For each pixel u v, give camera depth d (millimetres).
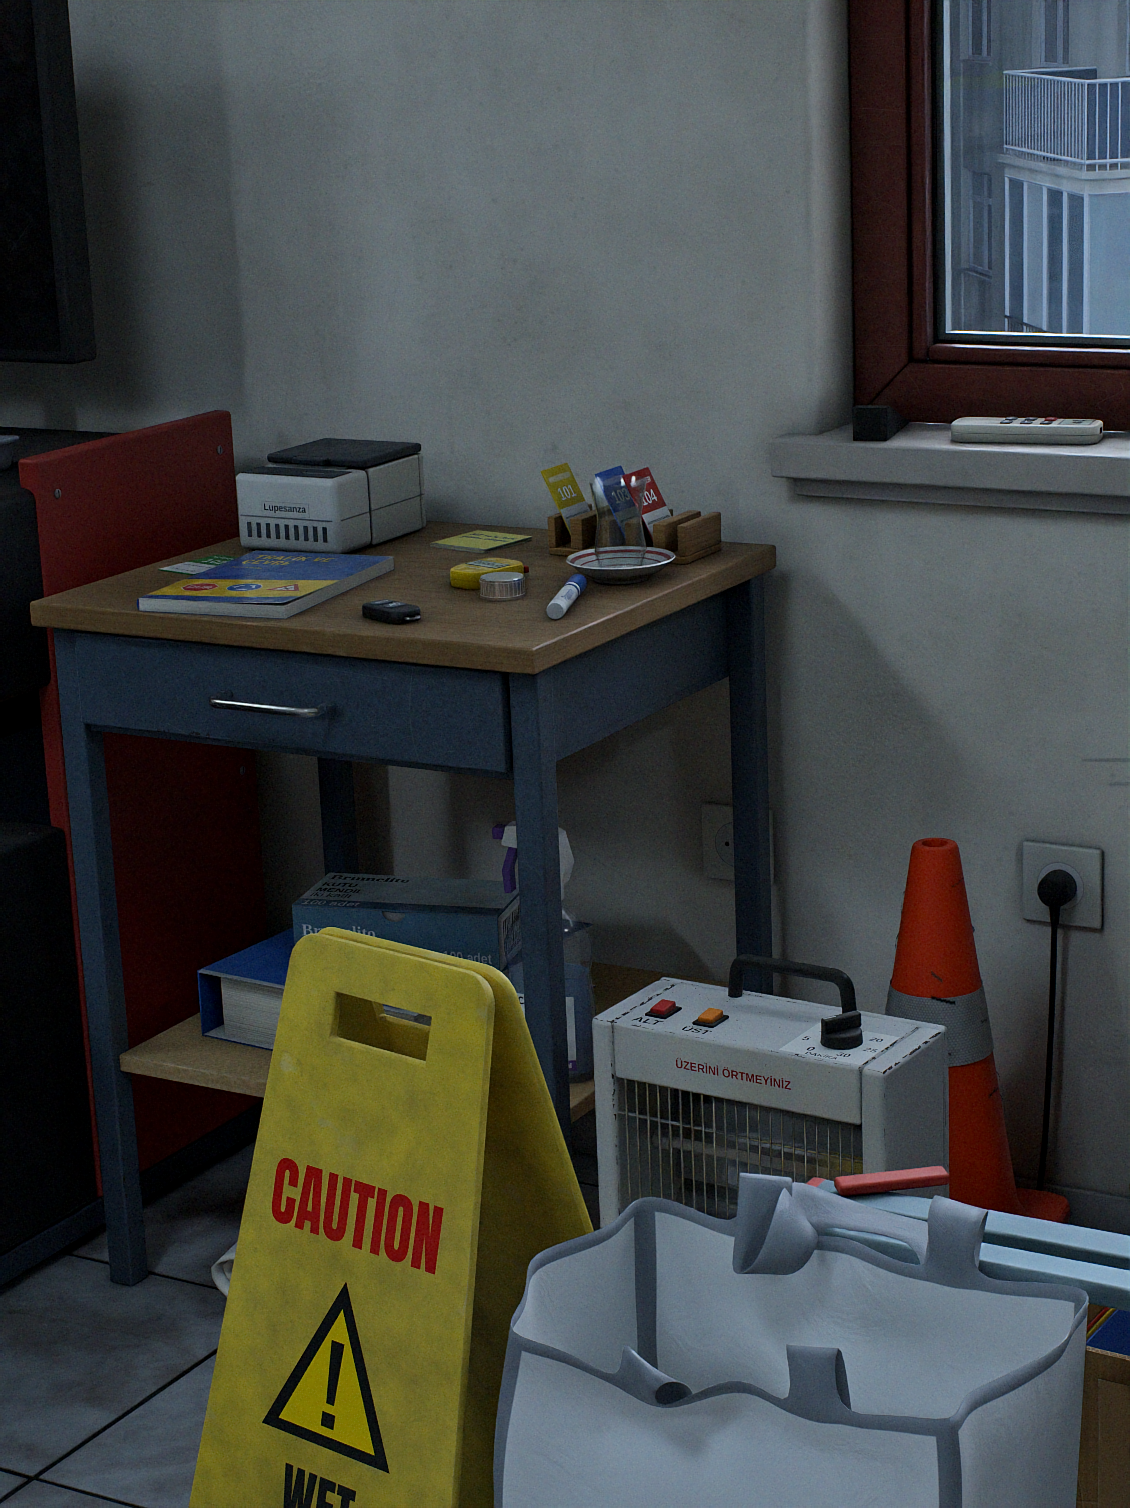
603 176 3074
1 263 3191
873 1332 2244
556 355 3156
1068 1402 2130
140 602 2847
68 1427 2810
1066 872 2991
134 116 3357
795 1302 2264
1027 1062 3081
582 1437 2115
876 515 3013
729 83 2976
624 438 3139
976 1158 2877
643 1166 2753
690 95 3001
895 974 2883
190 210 3350
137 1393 2872
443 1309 2183
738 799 3091
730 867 3194
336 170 3238
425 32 3139
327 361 3307
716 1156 2733
